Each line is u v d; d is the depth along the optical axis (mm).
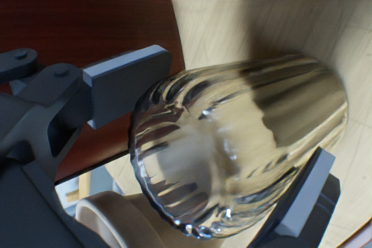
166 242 168
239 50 178
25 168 54
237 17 172
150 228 162
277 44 157
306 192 65
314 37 140
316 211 66
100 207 167
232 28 177
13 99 60
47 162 74
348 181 143
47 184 53
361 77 126
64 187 992
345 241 152
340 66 133
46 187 52
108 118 99
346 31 126
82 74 89
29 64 80
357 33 122
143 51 100
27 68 80
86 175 806
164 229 175
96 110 91
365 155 133
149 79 105
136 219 164
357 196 140
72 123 87
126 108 104
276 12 152
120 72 90
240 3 168
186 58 215
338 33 129
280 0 148
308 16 139
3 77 75
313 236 60
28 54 83
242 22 171
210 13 187
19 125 56
